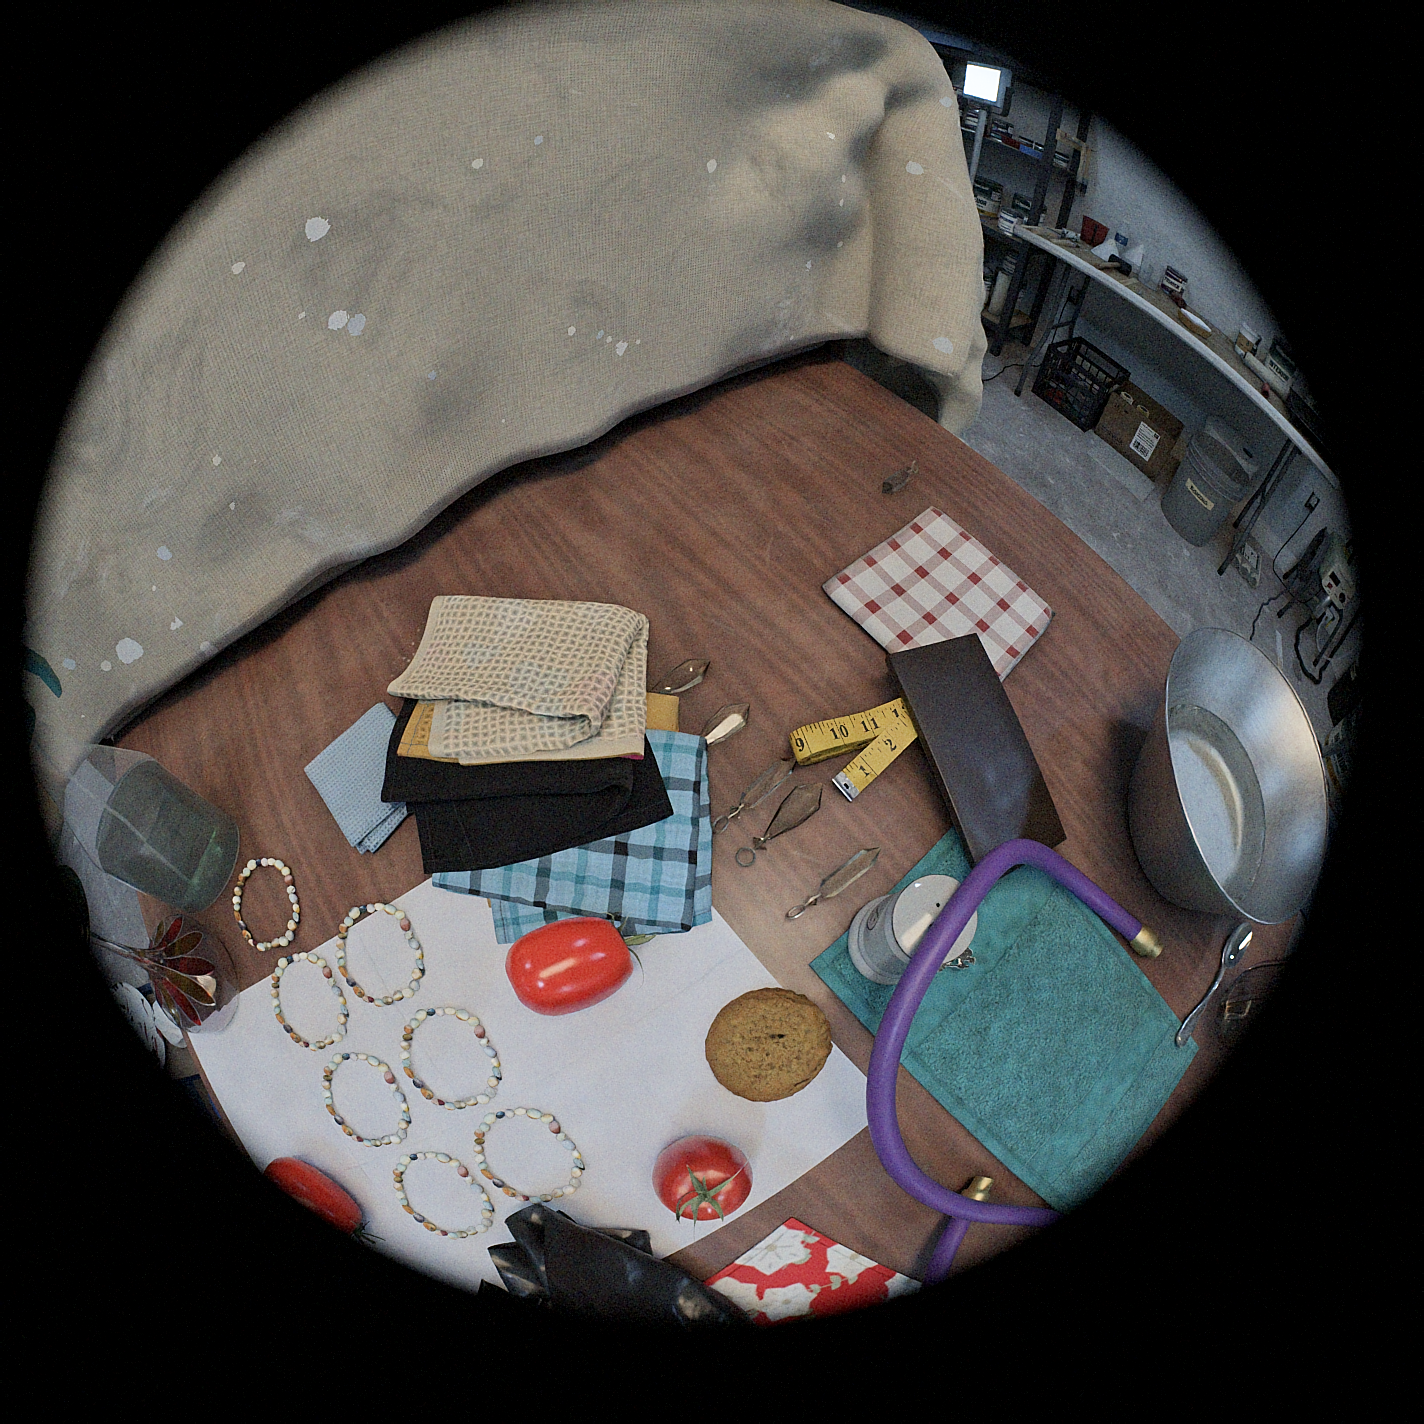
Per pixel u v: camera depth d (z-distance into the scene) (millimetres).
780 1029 301
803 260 539
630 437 605
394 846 370
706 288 498
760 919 358
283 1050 273
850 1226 233
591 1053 305
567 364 473
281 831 365
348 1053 283
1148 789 338
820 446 608
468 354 406
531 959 289
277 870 348
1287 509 1591
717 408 639
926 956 254
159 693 406
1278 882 271
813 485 573
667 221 418
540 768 378
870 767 405
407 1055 286
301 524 408
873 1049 245
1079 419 2053
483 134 268
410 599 485
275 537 398
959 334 551
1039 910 350
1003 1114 268
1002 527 558
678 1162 223
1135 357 1989
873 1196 246
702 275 484
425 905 349
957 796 375
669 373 557
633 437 605
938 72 360
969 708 410
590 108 294
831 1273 208
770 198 443
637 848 366
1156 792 321
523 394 475
